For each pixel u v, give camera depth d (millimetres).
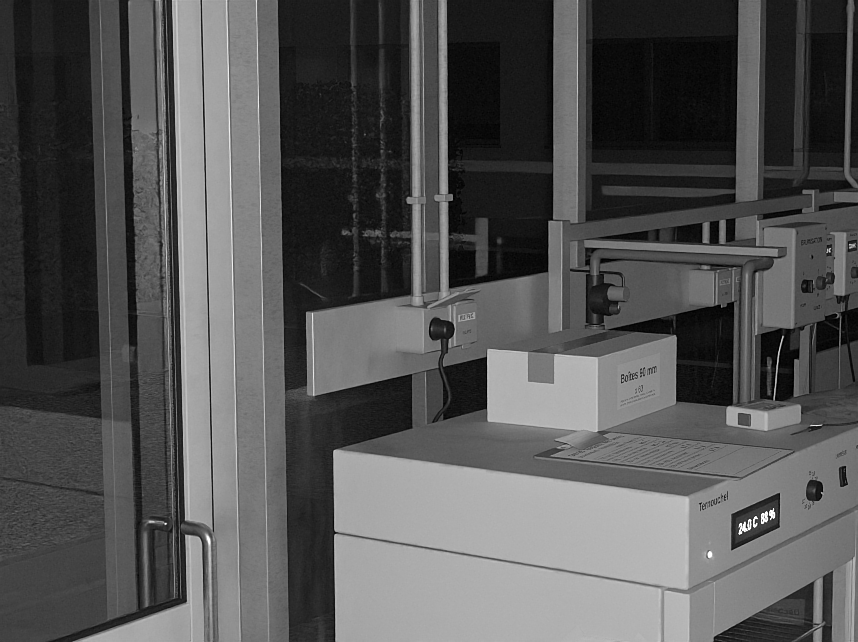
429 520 2651
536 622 2564
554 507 2526
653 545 2443
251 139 2682
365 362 2899
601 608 2500
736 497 2529
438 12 2977
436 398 3265
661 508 2430
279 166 2715
